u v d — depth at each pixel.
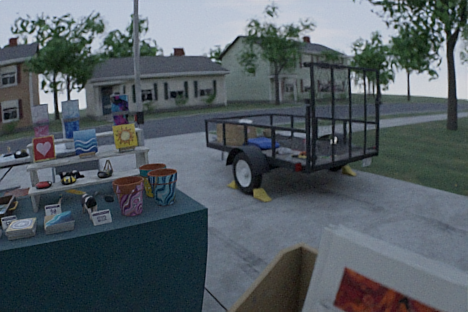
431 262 0.310
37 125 1.160
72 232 0.865
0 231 0.804
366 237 0.402
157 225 0.972
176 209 1.055
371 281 0.360
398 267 0.330
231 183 3.762
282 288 0.514
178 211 1.036
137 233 0.940
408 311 0.304
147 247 0.966
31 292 0.771
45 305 0.802
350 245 0.399
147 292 0.996
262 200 3.251
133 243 0.938
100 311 0.914
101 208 1.078
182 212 1.026
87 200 0.956
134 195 0.984
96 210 0.985
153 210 1.051
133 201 0.987
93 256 0.872
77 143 1.202
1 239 0.777
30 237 0.811
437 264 0.303
